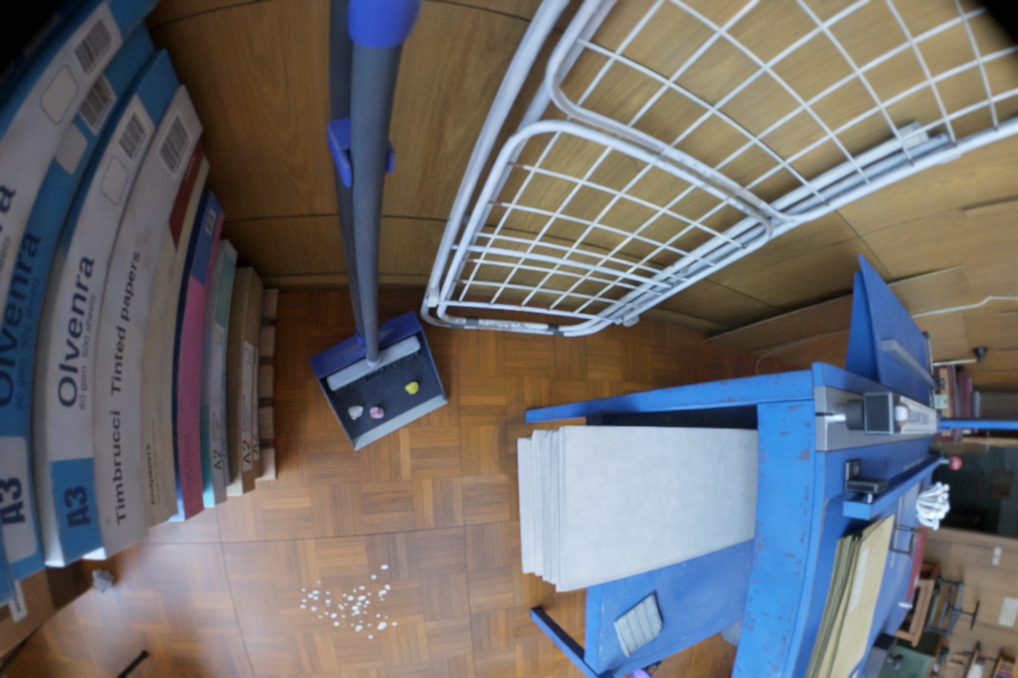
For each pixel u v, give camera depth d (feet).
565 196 1.633
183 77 0.435
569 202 1.689
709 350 4.003
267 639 2.402
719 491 1.903
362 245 0.810
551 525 1.629
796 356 4.329
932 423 1.110
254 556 2.375
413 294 2.755
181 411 1.063
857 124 0.665
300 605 2.517
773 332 3.448
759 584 1.124
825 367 0.869
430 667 2.933
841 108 0.632
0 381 0.200
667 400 1.564
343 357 2.276
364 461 2.690
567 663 3.458
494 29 0.633
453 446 2.944
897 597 1.661
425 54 0.709
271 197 1.299
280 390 2.419
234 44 0.423
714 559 2.535
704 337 3.966
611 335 3.457
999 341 1.961
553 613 3.359
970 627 4.976
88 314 0.426
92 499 0.478
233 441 1.736
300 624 2.515
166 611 2.038
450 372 2.906
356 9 0.191
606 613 2.169
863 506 0.789
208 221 1.038
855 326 1.291
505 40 0.680
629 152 0.983
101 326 0.488
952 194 0.677
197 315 1.123
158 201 0.587
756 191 1.354
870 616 1.104
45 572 1.157
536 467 1.762
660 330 3.696
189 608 2.133
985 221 0.653
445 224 1.872
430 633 2.927
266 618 2.405
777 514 1.067
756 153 1.077
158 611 2.004
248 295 1.716
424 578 2.896
